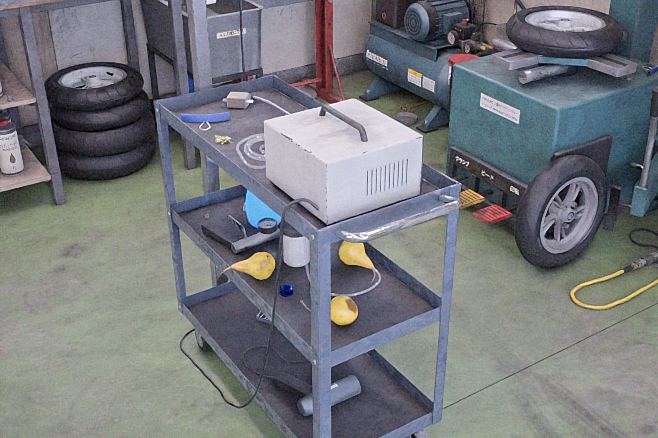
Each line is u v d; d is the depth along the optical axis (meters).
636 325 2.638
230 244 2.168
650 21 3.133
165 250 3.039
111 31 3.805
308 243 2.208
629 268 2.888
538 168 2.895
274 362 2.279
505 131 2.985
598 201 2.892
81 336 2.600
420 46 3.910
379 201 1.701
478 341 2.570
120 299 2.772
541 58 2.900
